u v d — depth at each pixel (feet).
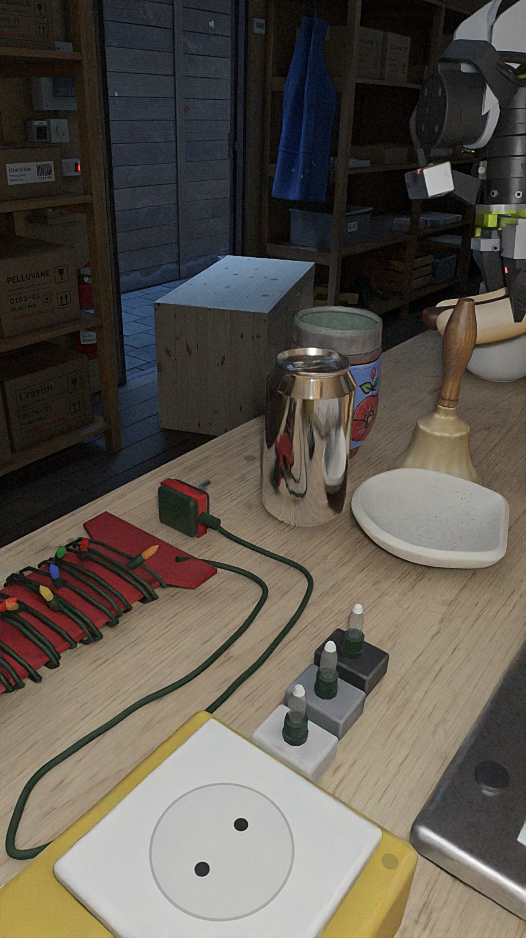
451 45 1.795
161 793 0.815
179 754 0.866
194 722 0.949
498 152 1.902
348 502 1.814
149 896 0.705
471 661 1.303
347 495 1.846
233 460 2.007
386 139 14.253
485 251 2.157
